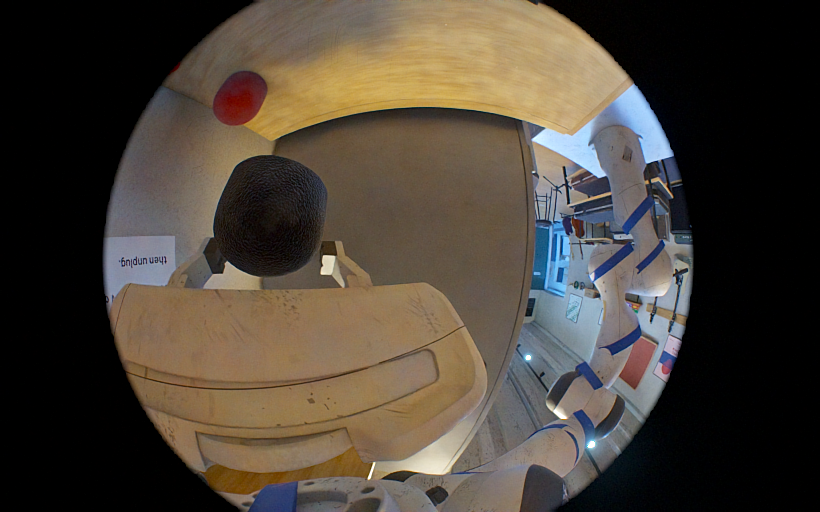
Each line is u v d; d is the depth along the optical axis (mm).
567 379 198
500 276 204
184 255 124
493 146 191
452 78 123
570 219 2614
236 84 64
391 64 110
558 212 2797
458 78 121
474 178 201
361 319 69
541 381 1729
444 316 86
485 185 199
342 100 169
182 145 76
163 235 84
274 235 62
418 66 111
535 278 4006
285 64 82
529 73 76
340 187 235
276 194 60
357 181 230
